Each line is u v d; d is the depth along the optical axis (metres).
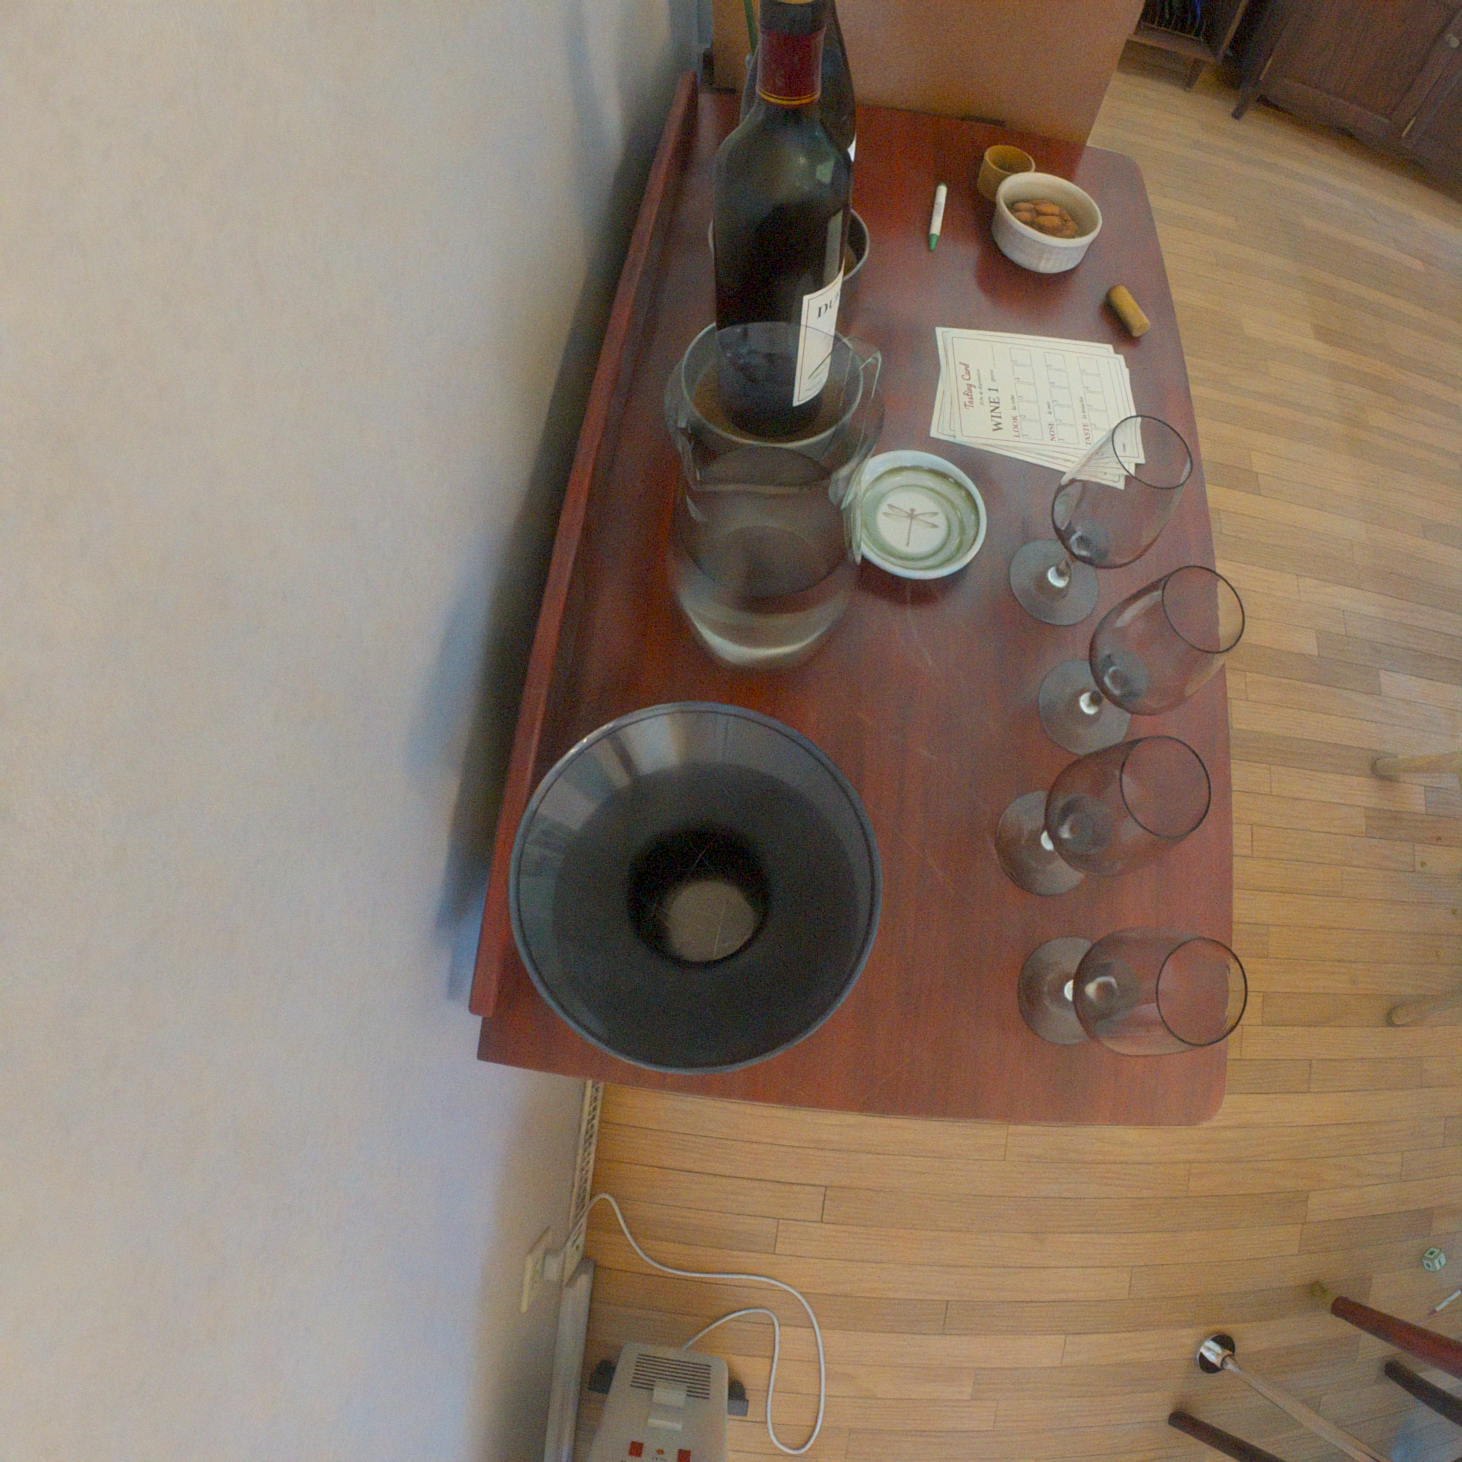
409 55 0.271
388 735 0.384
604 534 0.546
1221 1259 1.099
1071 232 0.589
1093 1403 1.043
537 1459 0.881
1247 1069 1.183
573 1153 1.011
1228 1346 1.044
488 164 0.377
